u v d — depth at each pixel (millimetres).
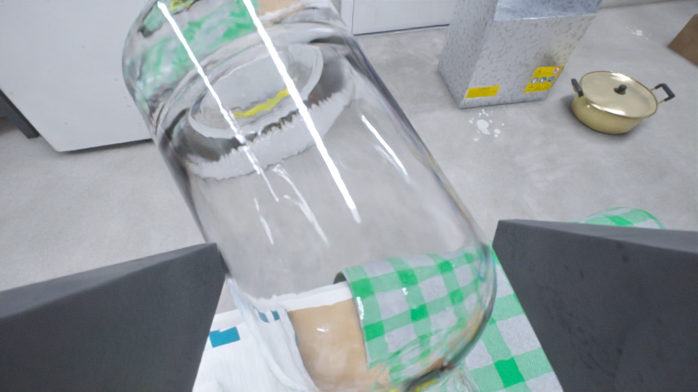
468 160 1510
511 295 387
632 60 2010
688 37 2009
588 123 1636
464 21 1550
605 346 61
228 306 1107
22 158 1406
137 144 1476
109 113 1306
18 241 1201
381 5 1915
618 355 58
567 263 70
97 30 1078
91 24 1061
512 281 96
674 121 1719
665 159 1567
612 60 2001
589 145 1596
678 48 2065
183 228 1258
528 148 1567
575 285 68
